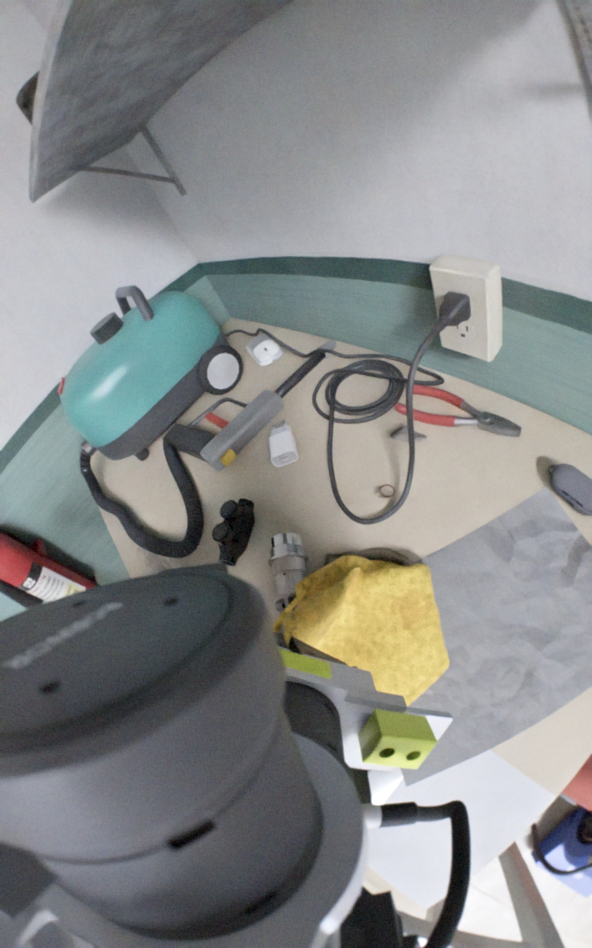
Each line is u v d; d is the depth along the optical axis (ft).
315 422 1.763
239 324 2.804
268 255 1.877
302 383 1.988
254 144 1.164
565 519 0.983
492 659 0.861
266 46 0.633
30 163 0.903
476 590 1.012
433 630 0.943
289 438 1.658
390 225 1.143
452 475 1.291
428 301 1.337
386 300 1.528
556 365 1.042
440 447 1.385
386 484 1.385
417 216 1.020
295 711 0.380
